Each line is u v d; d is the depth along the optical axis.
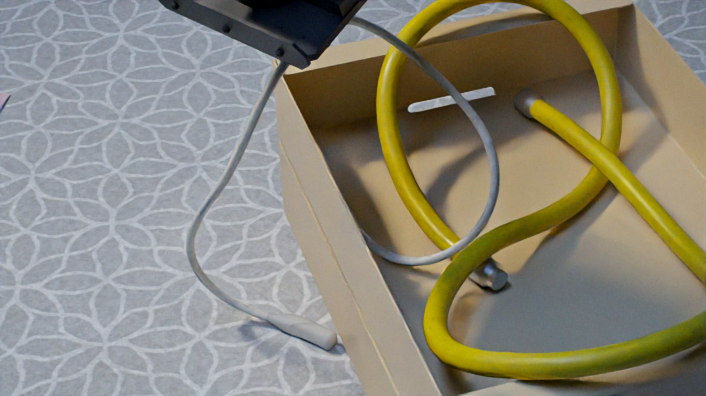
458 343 0.839
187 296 1.066
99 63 1.286
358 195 1.030
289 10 0.840
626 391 0.801
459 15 1.324
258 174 1.166
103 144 1.201
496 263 0.950
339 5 0.821
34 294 1.073
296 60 0.824
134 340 1.035
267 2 0.841
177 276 1.082
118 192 1.155
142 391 0.999
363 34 1.306
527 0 1.052
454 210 1.015
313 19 0.832
